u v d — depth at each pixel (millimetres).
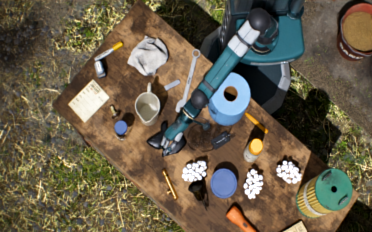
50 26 3620
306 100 3695
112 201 3471
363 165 3657
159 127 2713
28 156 3470
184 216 2652
